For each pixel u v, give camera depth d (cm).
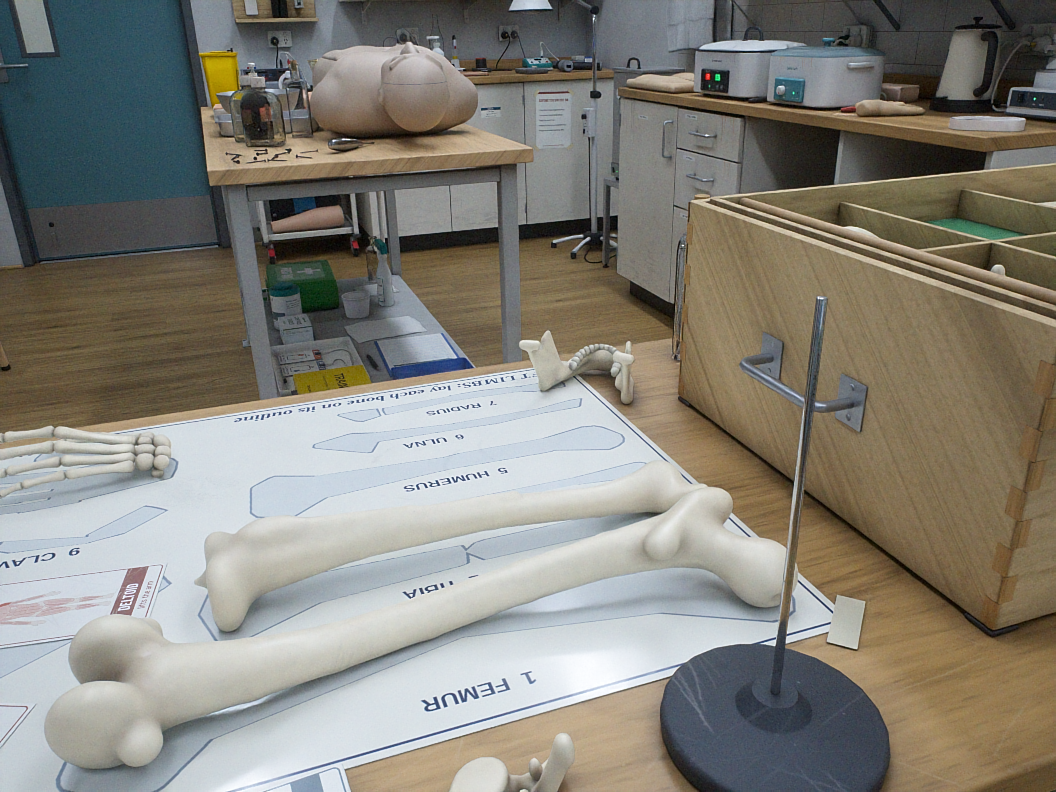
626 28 469.2
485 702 49.6
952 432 54.4
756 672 48.9
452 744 46.9
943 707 48.7
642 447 78.7
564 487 72.2
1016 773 44.7
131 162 469.5
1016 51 248.3
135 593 59.8
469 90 216.0
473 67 501.1
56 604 58.9
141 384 306.5
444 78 191.5
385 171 184.5
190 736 47.8
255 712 49.3
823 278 63.9
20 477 76.0
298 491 72.6
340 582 60.6
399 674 51.9
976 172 88.5
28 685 51.8
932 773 44.5
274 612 57.7
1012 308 49.2
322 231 461.6
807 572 60.7
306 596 59.2
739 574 55.6
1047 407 47.7
